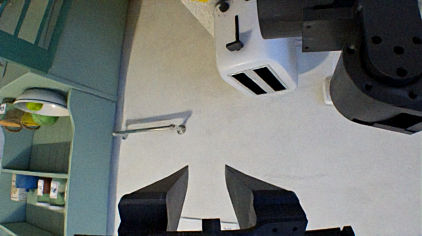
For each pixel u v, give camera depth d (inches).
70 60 35.79
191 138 34.99
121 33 46.52
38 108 37.38
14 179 49.02
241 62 19.18
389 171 22.55
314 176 26.07
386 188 22.37
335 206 24.39
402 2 4.63
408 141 22.18
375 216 22.32
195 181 33.19
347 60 5.14
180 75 38.52
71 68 35.88
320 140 26.54
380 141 23.53
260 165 29.27
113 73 43.88
